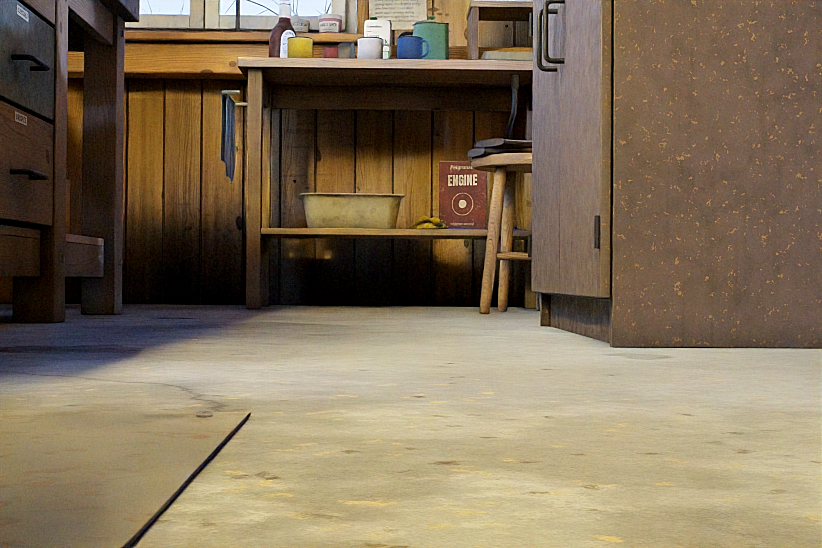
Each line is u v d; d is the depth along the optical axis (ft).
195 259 13.954
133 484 1.844
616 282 5.818
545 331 7.551
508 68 12.266
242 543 1.486
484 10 13.060
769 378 4.045
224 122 12.645
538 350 5.544
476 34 12.884
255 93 12.285
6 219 7.179
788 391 3.574
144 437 2.382
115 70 10.091
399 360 4.806
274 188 13.991
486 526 1.600
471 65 12.255
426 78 12.839
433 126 14.047
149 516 1.599
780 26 5.851
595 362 4.771
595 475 2.022
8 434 2.405
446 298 14.037
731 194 5.838
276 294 13.983
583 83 6.313
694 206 5.832
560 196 7.082
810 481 1.971
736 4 5.845
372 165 14.030
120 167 10.257
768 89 5.847
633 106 5.826
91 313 10.072
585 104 6.248
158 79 13.960
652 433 2.580
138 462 2.062
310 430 2.590
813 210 5.849
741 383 3.843
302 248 13.999
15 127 7.303
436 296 14.034
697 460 2.197
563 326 7.753
